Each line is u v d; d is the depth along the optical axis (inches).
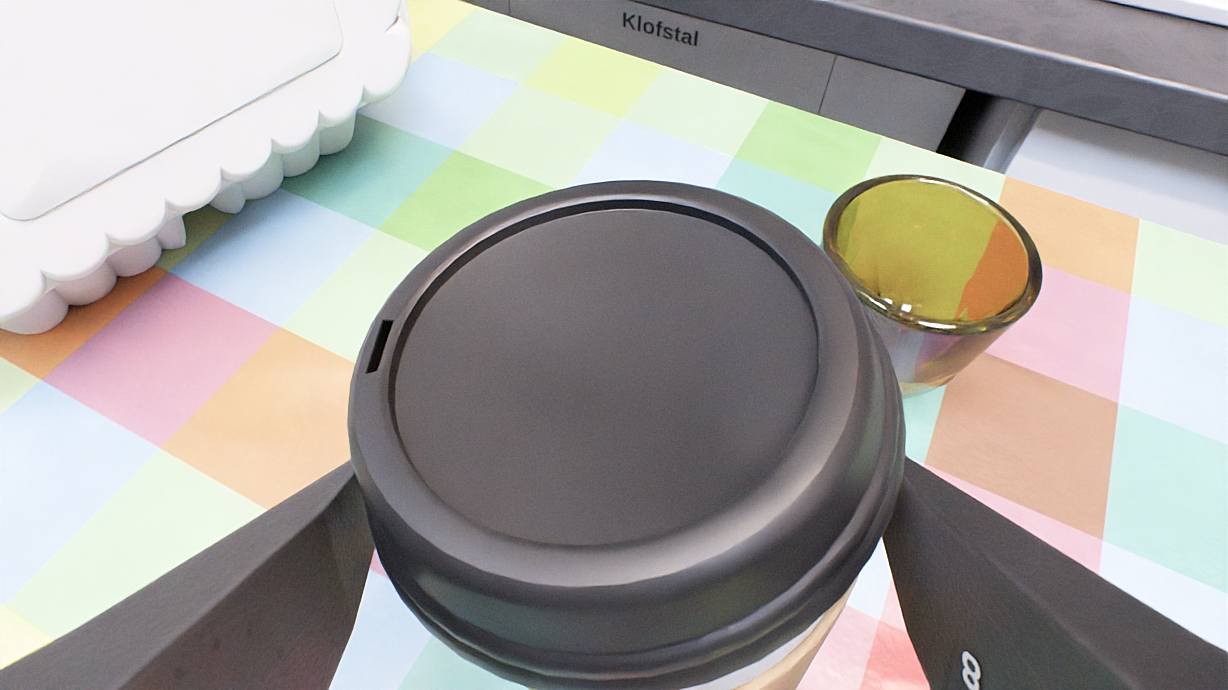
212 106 9.02
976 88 16.68
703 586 2.49
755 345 3.11
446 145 14.00
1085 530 9.74
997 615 2.67
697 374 3.07
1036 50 15.60
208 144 9.31
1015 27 16.04
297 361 11.01
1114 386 11.11
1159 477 10.23
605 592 2.48
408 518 2.73
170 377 10.79
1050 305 12.02
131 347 11.09
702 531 2.54
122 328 11.29
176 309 11.53
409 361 3.31
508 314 3.42
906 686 8.56
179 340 11.19
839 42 17.19
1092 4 16.68
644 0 18.46
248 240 12.43
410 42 11.10
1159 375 11.25
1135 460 10.38
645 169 13.73
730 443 2.84
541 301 3.45
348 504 3.43
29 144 7.65
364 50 10.40
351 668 8.52
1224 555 9.59
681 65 24.83
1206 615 9.12
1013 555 2.73
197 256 12.19
